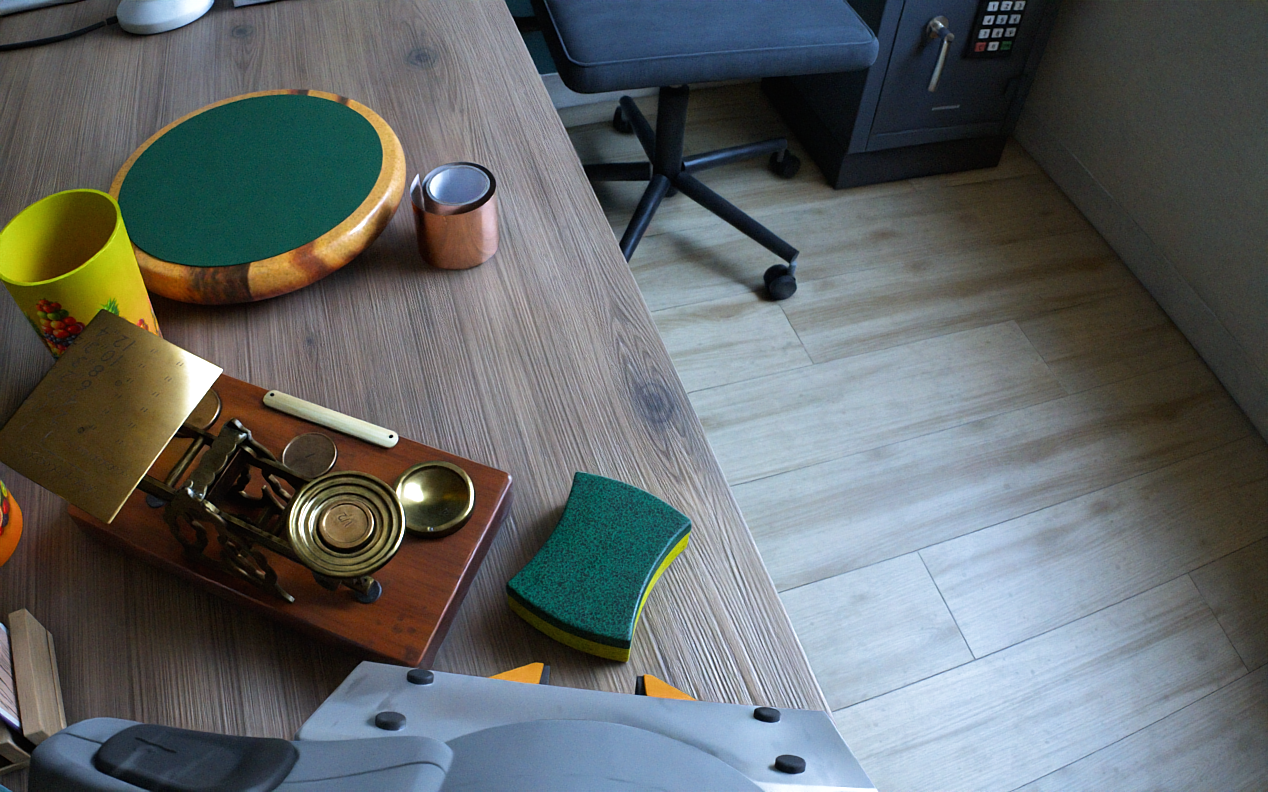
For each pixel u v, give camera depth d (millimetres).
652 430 571
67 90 776
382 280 637
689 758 132
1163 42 1586
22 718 397
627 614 466
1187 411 1596
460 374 589
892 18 1588
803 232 1819
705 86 2110
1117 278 1807
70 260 527
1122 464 1512
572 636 469
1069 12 1806
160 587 484
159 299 616
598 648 471
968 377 1612
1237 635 1315
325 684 459
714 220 1824
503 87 789
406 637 449
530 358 601
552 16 1320
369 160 658
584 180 714
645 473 552
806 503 1432
